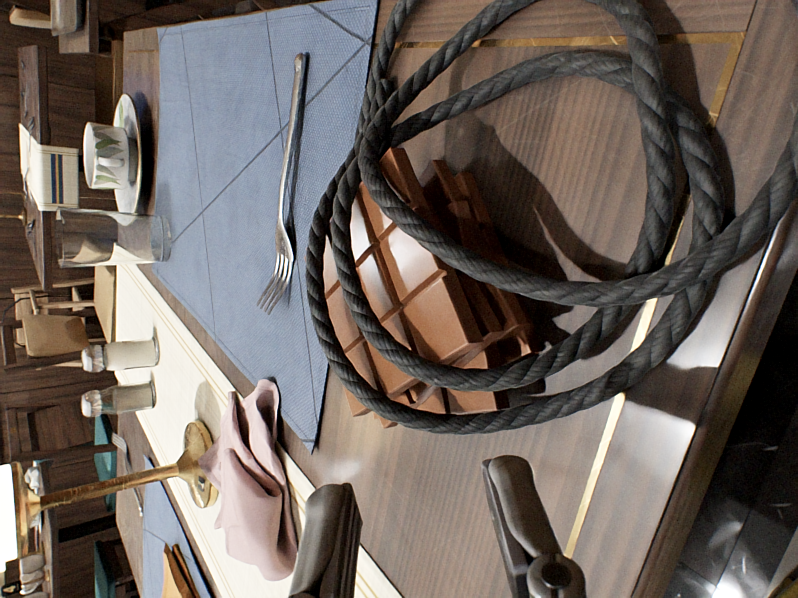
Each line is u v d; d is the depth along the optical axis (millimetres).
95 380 3624
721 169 163
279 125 391
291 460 406
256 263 437
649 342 175
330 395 357
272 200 407
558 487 216
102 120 2334
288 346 398
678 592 924
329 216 256
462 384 191
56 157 1920
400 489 301
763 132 154
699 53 166
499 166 232
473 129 243
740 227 148
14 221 3042
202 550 596
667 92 167
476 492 253
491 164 235
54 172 1931
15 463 468
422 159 271
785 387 784
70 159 1950
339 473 353
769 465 805
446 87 255
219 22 470
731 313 163
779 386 790
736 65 158
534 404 209
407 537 298
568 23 202
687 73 169
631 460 191
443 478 271
